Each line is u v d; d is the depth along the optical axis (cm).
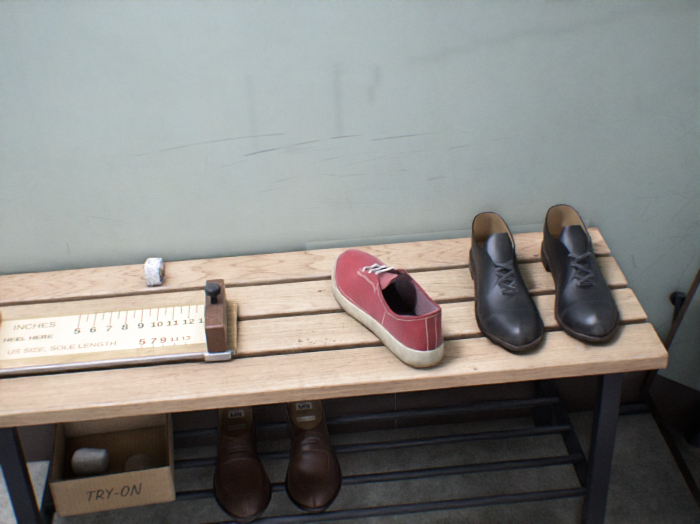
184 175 184.2
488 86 180.6
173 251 192.1
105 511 202.5
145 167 182.6
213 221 189.6
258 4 169.2
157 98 176.1
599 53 179.2
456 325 172.4
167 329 171.4
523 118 184.4
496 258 174.0
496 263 172.5
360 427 218.2
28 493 168.3
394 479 187.4
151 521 199.9
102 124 177.7
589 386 218.2
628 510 197.9
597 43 178.2
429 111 182.0
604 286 172.6
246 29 171.2
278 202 188.8
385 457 212.1
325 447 185.8
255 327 174.0
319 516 179.7
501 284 170.7
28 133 177.3
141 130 178.9
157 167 182.9
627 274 204.4
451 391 215.5
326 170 186.2
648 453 210.3
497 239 175.3
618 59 180.1
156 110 177.2
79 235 188.6
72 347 168.3
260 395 160.9
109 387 162.4
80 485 178.3
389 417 200.8
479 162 188.3
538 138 186.8
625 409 218.6
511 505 200.0
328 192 188.6
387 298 175.6
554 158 189.2
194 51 172.4
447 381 162.9
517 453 211.7
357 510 180.3
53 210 185.4
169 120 178.4
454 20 173.7
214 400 160.6
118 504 182.0
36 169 180.9
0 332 172.4
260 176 185.7
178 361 168.5
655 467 207.0
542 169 190.2
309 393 161.6
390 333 165.5
